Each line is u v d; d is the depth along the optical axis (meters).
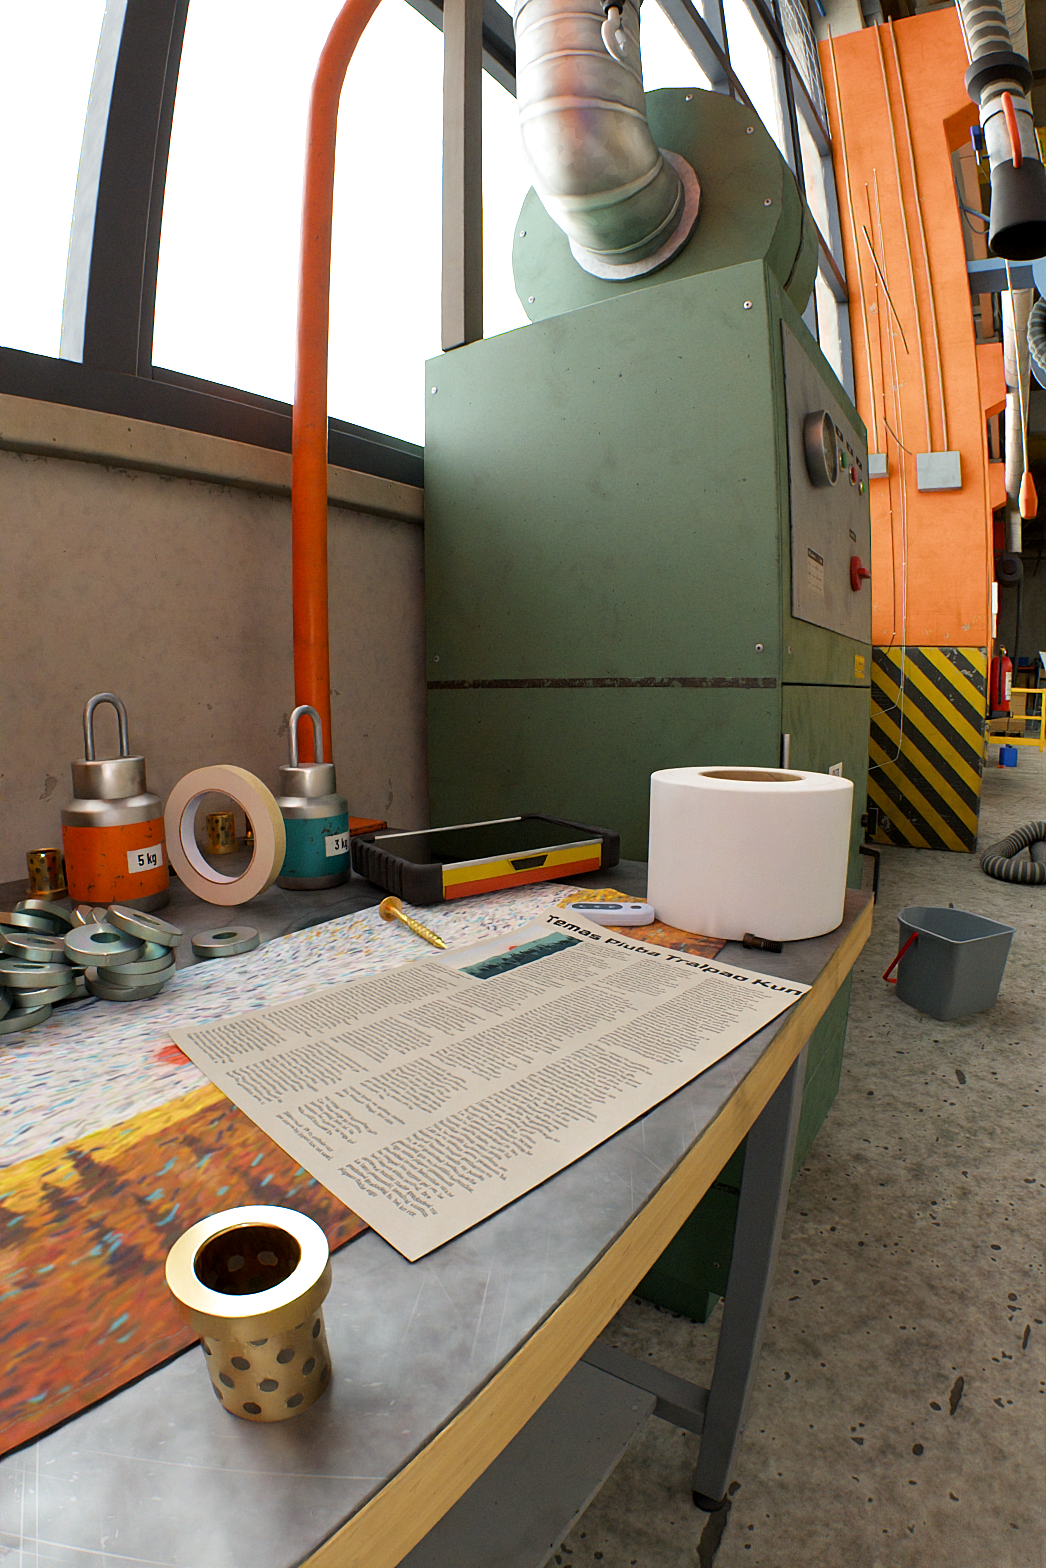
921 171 3.632
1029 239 1.001
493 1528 0.569
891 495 4.167
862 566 1.251
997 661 4.058
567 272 1.157
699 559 0.873
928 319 3.829
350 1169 0.256
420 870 0.577
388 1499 0.137
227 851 0.802
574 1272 0.206
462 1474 0.161
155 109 0.687
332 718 1.059
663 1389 0.738
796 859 0.488
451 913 0.579
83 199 0.684
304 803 0.641
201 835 0.897
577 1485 0.617
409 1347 0.177
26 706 0.705
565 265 1.157
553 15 0.814
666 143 1.011
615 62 0.825
